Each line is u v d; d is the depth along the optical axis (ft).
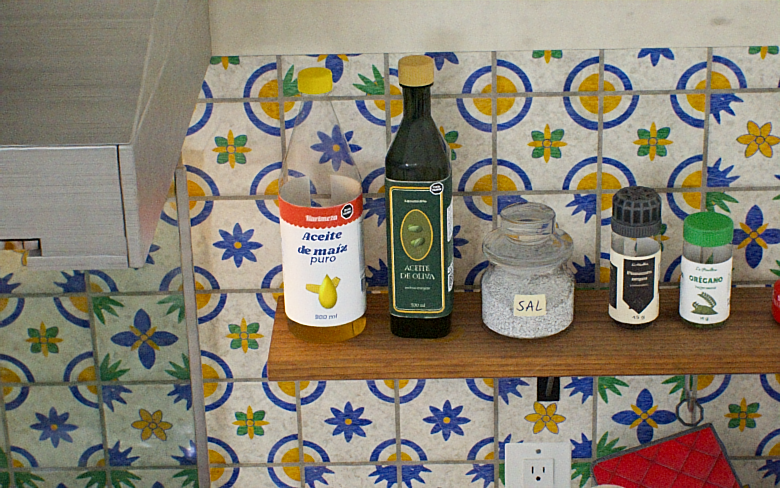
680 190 6.250
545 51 6.051
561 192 6.258
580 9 6.003
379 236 6.332
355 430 6.652
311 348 6.073
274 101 6.132
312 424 6.643
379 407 6.611
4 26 4.898
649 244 6.126
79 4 4.964
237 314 6.462
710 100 6.115
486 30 6.036
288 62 6.075
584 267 6.373
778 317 6.108
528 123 6.155
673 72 6.076
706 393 6.574
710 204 6.270
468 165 6.220
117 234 4.617
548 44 6.054
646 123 6.151
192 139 6.191
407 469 6.717
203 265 6.385
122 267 4.655
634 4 5.995
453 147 6.194
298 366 6.000
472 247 6.346
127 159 4.533
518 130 6.166
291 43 6.061
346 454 6.694
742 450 6.670
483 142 6.185
